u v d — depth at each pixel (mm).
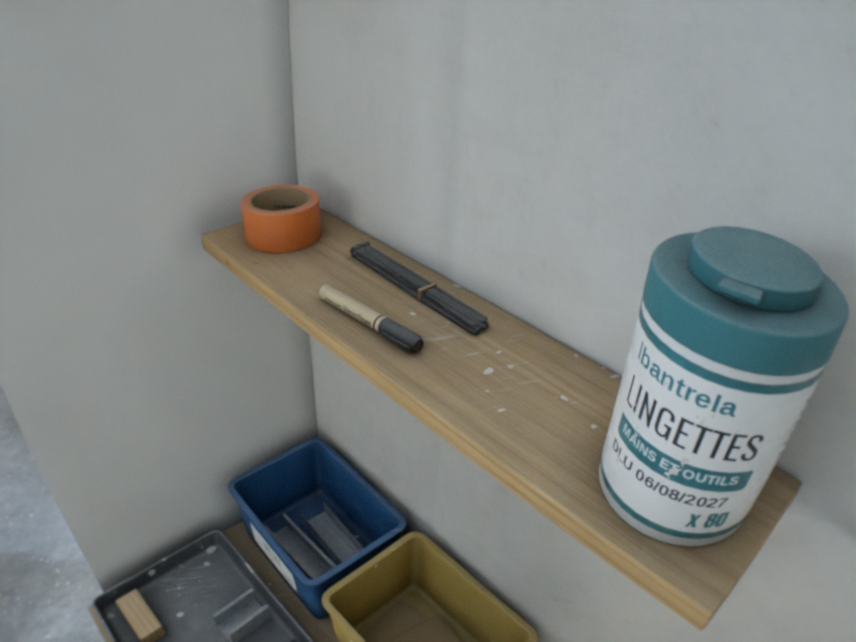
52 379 750
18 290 672
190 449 965
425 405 529
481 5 535
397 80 655
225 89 747
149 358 842
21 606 1718
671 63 428
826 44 341
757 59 379
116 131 677
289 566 891
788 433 357
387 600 976
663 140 457
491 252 646
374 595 940
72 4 578
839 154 362
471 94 585
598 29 461
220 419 982
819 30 341
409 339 579
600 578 700
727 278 324
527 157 564
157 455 923
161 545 1007
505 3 515
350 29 680
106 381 808
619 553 410
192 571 1008
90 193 687
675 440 367
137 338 816
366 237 786
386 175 730
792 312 321
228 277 877
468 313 629
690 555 404
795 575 493
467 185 636
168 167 742
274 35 758
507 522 803
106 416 831
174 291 826
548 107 526
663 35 423
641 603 661
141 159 713
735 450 352
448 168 647
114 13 613
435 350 594
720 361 325
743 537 415
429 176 674
